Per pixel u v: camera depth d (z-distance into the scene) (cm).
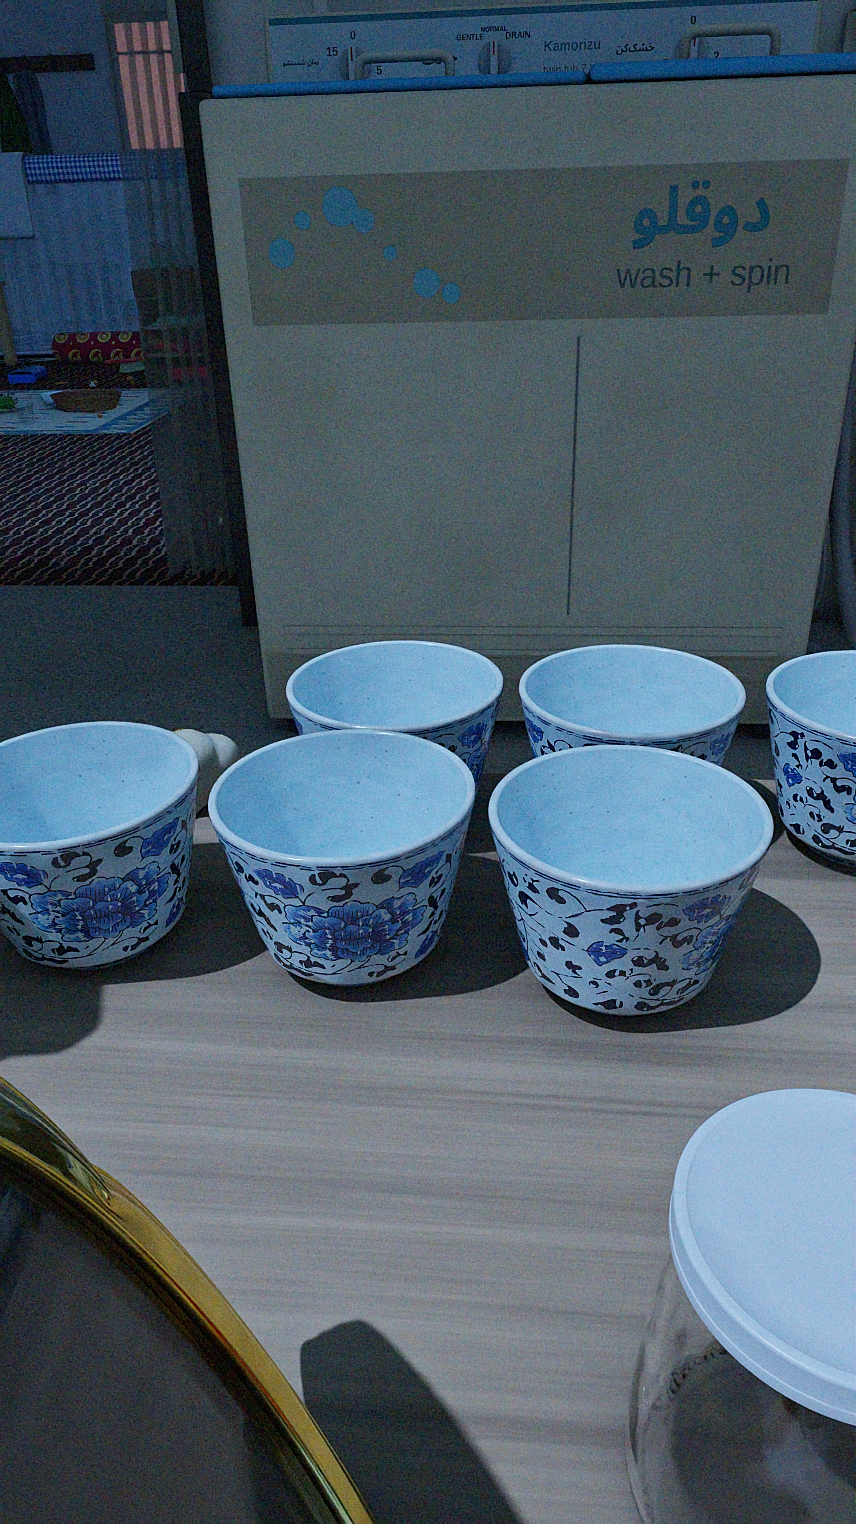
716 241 120.4
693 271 122.1
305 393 132.3
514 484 135.7
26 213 555.4
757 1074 32.5
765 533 136.2
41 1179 16.7
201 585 222.6
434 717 47.6
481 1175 29.4
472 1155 30.0
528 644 146.4
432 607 144.9
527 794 36.4
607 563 139.8
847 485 140.3
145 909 36.1
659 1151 30.0
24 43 753.4
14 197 552.3
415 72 147.4
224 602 212.5
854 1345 16.1
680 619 142.8
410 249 123.4
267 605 146.7
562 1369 24.5
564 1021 34.9
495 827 32.8
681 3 141.2
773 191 117.5
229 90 118.1
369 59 123.2
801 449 130.8
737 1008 35.2
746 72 112.8
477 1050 33.8
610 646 45.9
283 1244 27.6
